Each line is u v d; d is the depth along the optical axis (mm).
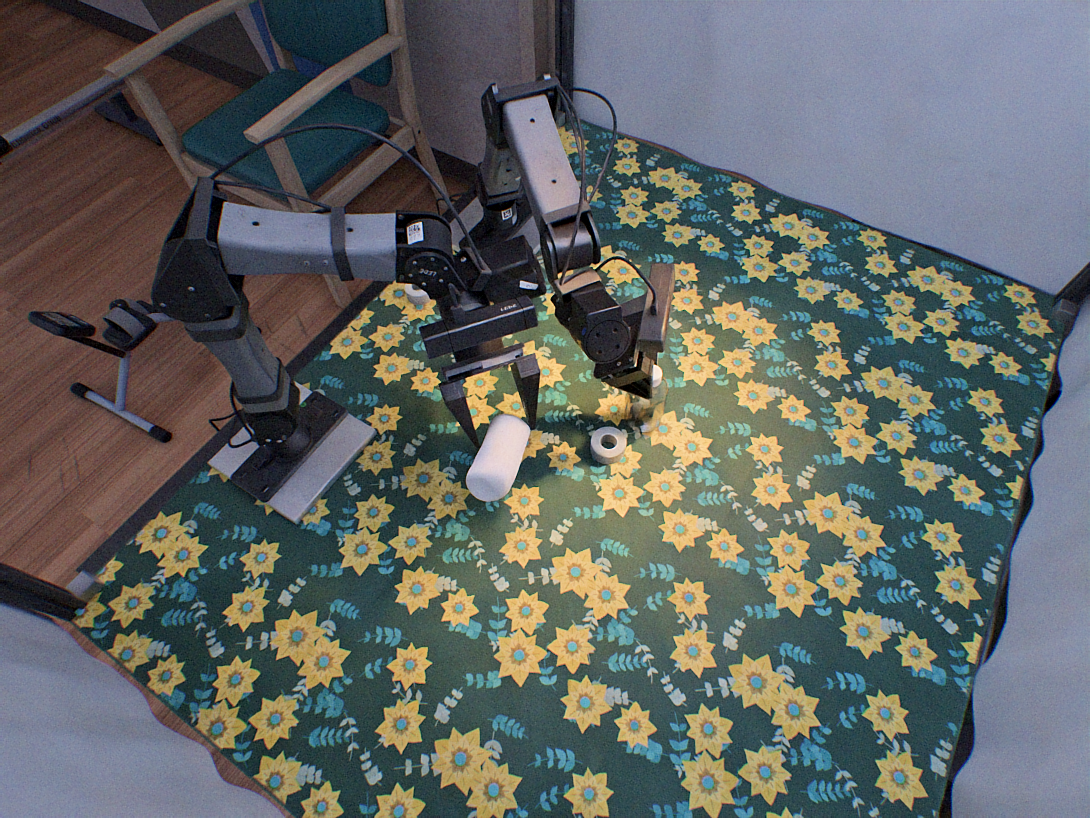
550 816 753
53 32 3090
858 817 750
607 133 1435
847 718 806
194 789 666
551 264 764
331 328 1147
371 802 761
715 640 857
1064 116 972
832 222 1279
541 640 858
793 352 1109
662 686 827
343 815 755
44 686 642
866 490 971
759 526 941
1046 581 810
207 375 2015
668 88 1301
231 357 751
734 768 778
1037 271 1161
